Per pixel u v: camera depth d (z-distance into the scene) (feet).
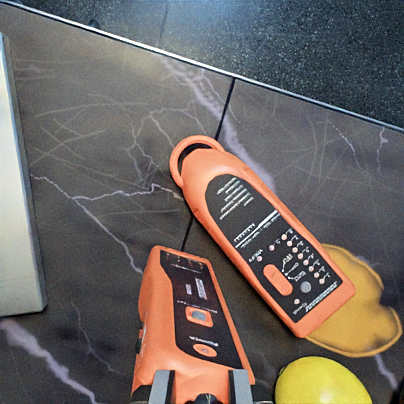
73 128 1.106
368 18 4.046
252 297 1.185
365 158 1.163
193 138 1.067
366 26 4.052
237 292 1.181
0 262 1.073
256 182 1.051
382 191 1.176
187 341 0.620
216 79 1.116
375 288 1.205
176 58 1.109
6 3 1.070
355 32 4.052
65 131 1.106
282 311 1.085
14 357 1.161
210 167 1.040
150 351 0.576
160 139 1.123
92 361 1.176
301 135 1.146
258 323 1.194
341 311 1.204
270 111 1.134
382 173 1.171
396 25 4.069
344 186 1.168
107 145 1.116
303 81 4.070
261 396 0.505
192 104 1.119
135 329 1.174
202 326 0.692
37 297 1.089
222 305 0.823
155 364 0.562
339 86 4.097
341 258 1.189
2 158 1.047
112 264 1.150
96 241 1.141
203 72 1.112
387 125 1.161
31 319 1.152
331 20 4.026
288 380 1.096
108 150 1.118
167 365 0.558
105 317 1.165
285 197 1.161
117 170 1.125
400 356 1.232
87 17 3.886
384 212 1.183
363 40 4.065
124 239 1.145
